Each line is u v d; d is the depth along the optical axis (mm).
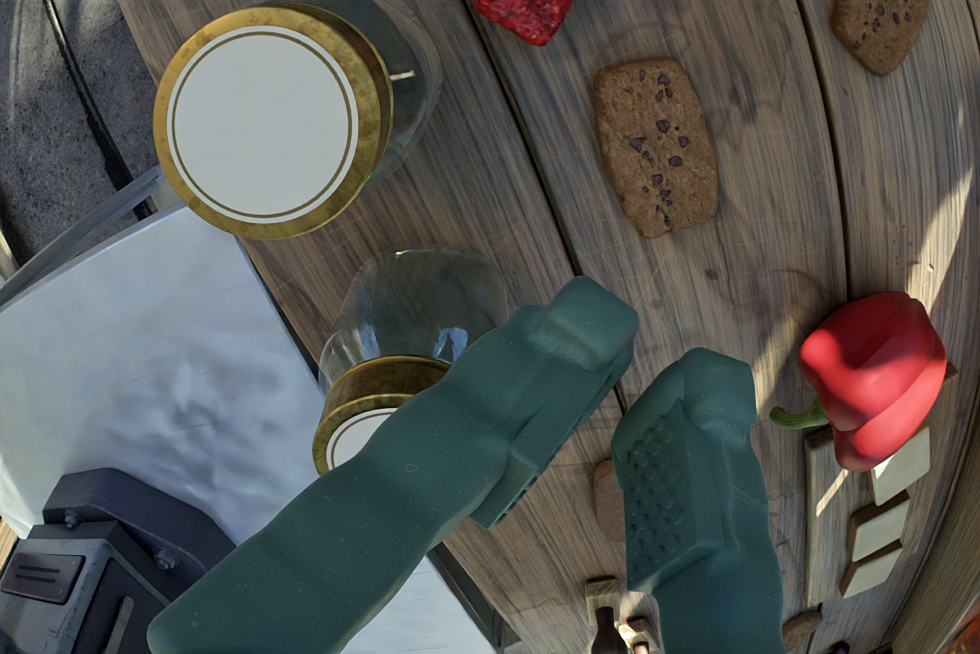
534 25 179
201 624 52
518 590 400
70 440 400
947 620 345
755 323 272
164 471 407
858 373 221
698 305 268
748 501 90
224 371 350
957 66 183
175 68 121
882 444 221
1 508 486
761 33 196
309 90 125
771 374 289
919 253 244
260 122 129
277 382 353
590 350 96
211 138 131
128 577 355
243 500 418
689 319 272
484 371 92
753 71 206
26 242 1192
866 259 249
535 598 406
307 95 126
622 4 197
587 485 336
